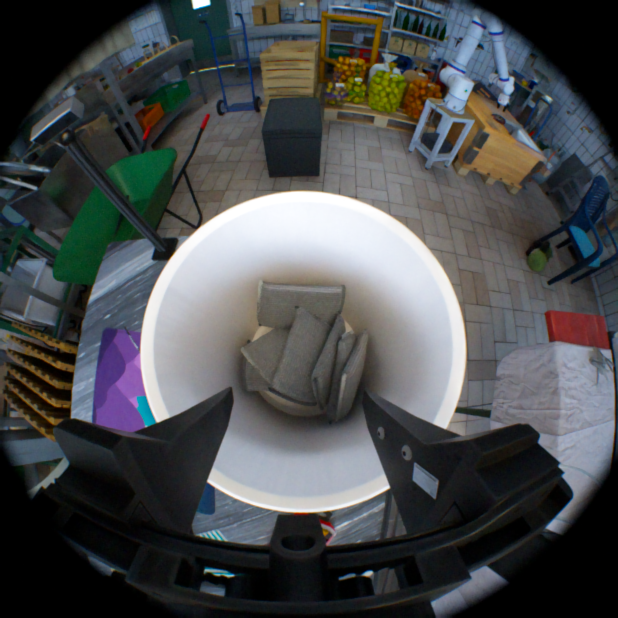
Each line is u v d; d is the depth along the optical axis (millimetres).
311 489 140
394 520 291
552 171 1598
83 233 872
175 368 186
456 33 1594
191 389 198
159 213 1019
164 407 146
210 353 266
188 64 2638
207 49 2411
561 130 1456
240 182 1594
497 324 1259
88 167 213
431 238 1455
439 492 50
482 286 1347
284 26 1728
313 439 257
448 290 178
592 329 458
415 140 1645
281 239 260
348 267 295
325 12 1388
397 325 271
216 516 306
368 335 370
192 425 71
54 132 135
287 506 123
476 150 1414
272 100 1382
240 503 320
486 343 1217
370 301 317
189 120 2013
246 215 208
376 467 148
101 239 985
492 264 1410
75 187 911
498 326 1254
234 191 1561
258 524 306
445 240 1456
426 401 173
